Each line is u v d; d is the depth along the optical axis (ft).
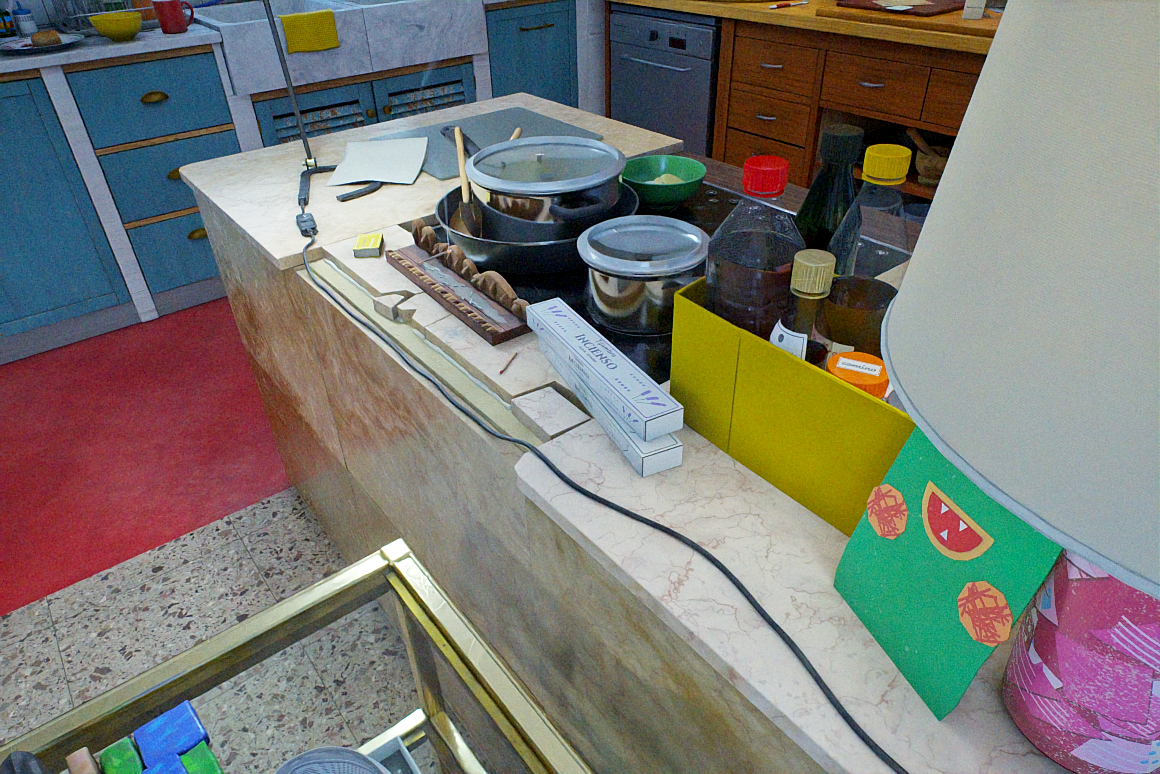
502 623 3.176
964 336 0.985
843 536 2.034
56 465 6.781
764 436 2.157
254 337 5.225
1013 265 0.897
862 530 1.800
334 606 2.515
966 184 1.004
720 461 2.305
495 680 2.228
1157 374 0.765
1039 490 0.899
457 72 9.991
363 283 3.455
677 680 2.096
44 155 7.661
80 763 1.954
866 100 8.081
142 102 7.961
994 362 0.935
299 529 6.011
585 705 2.745
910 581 1.662
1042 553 1.372
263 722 4.644
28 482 6.599
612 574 2.027
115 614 5.371
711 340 2.200
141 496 6.399
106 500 6.372
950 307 1.017
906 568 1.673
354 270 3.510
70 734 2.139
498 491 2.649
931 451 1.608
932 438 1.043
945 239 1.048
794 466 2.101
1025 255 0.879
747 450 2.242
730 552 2.000
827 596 1.870
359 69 9.091
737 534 2.052
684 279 2.851
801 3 8.750
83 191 7.983
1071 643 1.353
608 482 2.243
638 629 2.171
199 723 2.098
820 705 1.630
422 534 3.661
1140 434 0.791
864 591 1.794
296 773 1.810
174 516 6.183
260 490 6.411
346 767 1.842
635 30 10.277
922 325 1.091
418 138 4.783
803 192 4.301
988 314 0.940
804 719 1.605
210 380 7.854
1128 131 0.750
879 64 7.821
